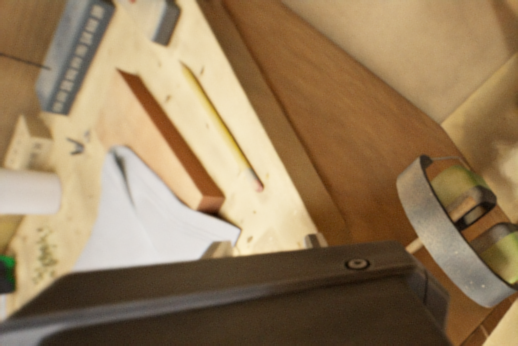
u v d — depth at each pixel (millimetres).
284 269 87
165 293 71
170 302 69
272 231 229
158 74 295
